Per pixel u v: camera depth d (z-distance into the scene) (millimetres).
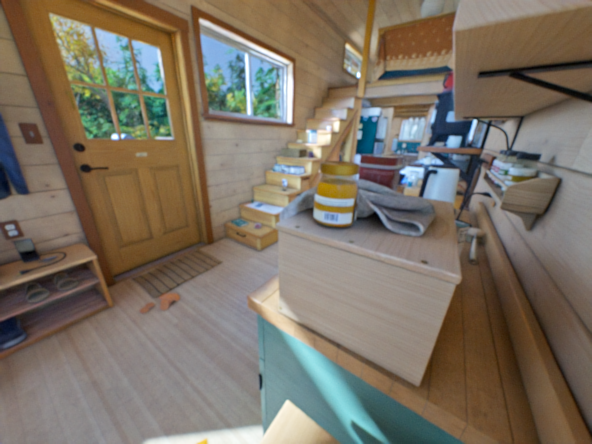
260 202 2948
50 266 1322
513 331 380
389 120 4895
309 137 3175
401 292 277
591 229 298
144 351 1295
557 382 263
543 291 367
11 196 1311
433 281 252
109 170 1747
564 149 428
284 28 2783
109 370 1187
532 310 384
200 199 2378
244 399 1074
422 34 2979
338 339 362
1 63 1181
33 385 1107
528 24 176
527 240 478
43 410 1010
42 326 1388
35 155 1351
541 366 284
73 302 1588
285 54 2877
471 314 436
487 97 468
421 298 266
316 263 340
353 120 3745
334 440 314
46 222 1455
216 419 995
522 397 296
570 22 172
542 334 328
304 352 428
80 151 1578
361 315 322
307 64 3330
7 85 1212
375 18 3719
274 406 565
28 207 1376
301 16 2986
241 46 2437
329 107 3594
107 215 1803
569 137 422
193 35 1930
